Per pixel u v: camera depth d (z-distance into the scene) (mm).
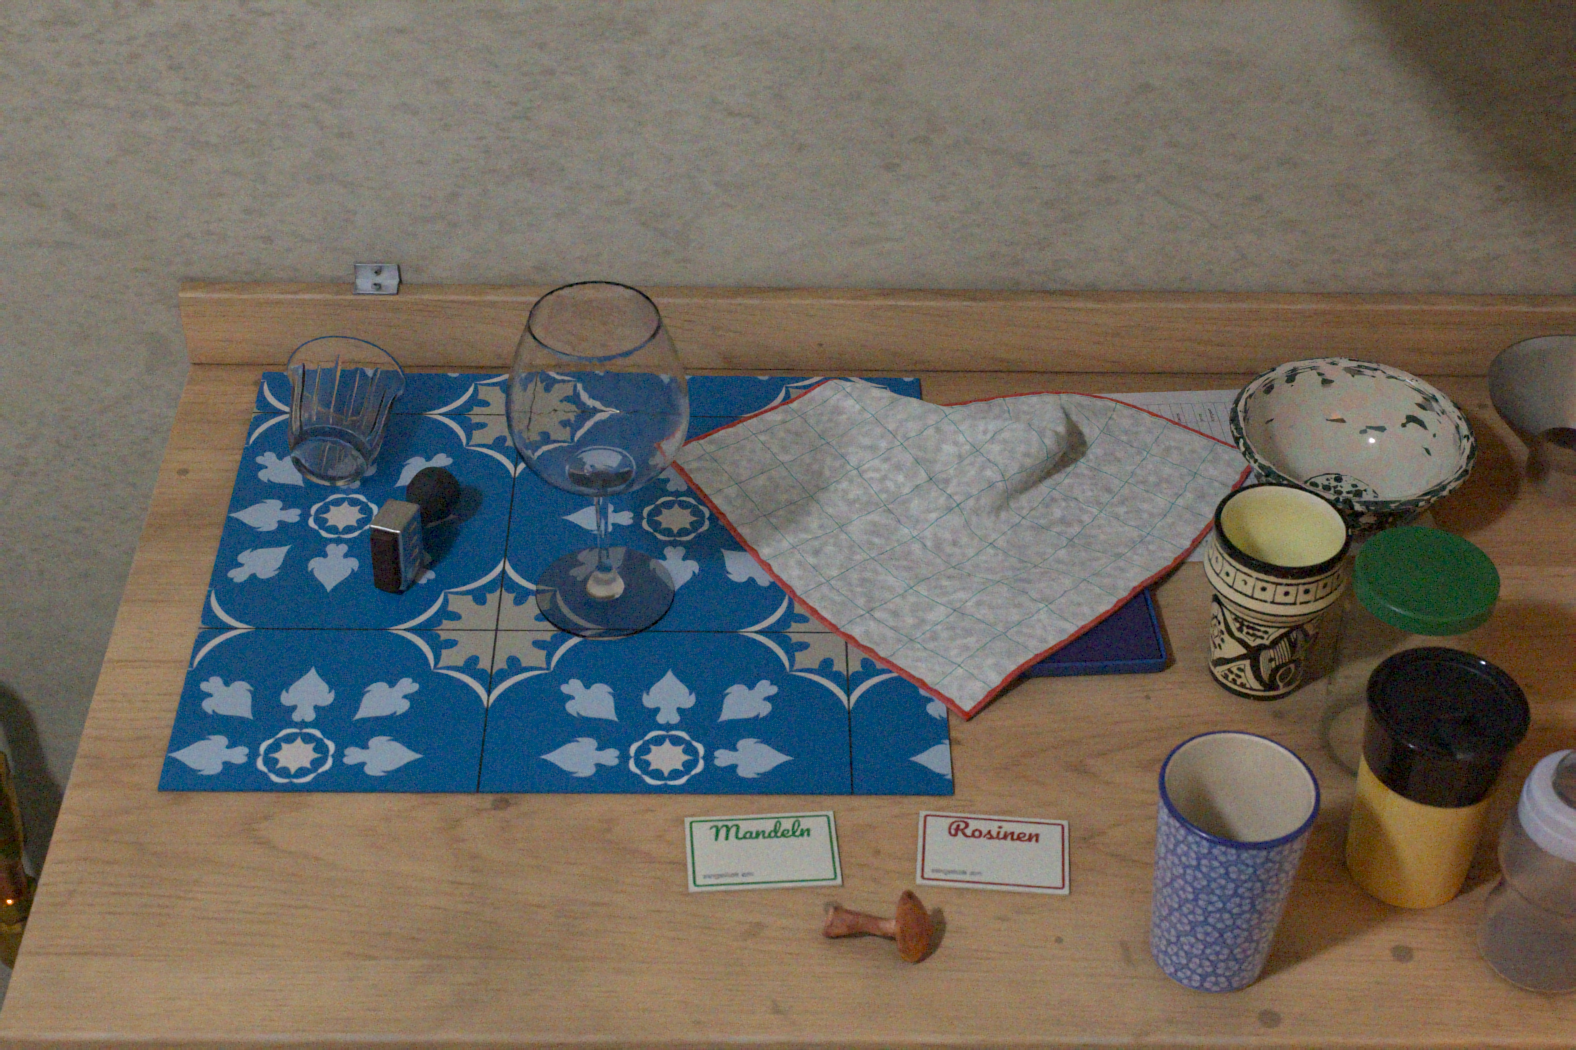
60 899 1344
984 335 1705
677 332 1700
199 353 1706
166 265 1684
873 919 1322
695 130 1619
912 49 1582
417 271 1689
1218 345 1713
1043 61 1589
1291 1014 1301
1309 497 1452
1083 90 1603
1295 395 1645
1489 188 1656
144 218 1659
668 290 1690
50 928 1328
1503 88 1606
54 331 1719
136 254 1678
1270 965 1326
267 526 1580
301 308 1683
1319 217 1670
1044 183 1649
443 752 1430
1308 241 1682
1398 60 1592
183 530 1580
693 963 1319
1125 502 1615
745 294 1688
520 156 1631
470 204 1655
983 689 1472
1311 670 1502
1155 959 1323
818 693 1474
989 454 1611
